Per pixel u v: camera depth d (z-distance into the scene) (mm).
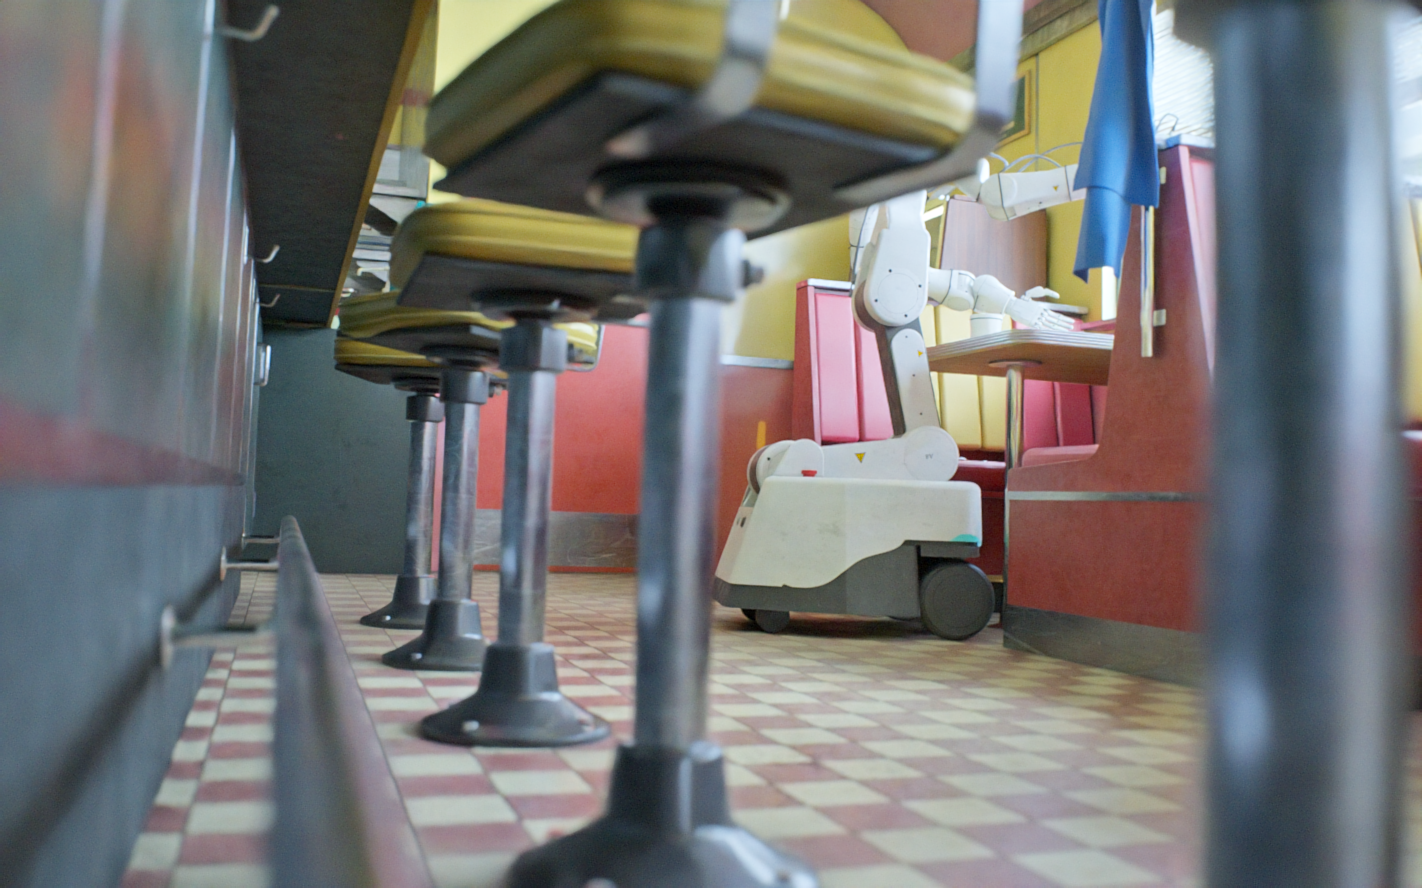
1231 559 365
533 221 1415
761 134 854
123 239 740
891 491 2845
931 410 3051
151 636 1033
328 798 315
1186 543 2198
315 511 4328
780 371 5210
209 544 1818
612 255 1442
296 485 4312
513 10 4915
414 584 2740
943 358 3208
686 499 953
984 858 1054
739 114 824
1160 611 2253
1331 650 345
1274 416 357
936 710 1839
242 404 2852
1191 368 2211
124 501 811
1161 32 406
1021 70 4729
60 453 555
